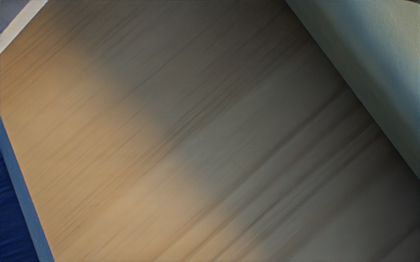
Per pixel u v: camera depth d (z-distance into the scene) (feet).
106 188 0.947
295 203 1.013
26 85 0.899
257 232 1.008
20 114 0.904
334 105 0.998
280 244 1.020
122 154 0.943
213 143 0.969
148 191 0.961
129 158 0.946
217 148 0.971
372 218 1.045
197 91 0.950
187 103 0.950
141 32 0.918
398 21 0.794
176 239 0.983
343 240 1.041
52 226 0.940
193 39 0.935
